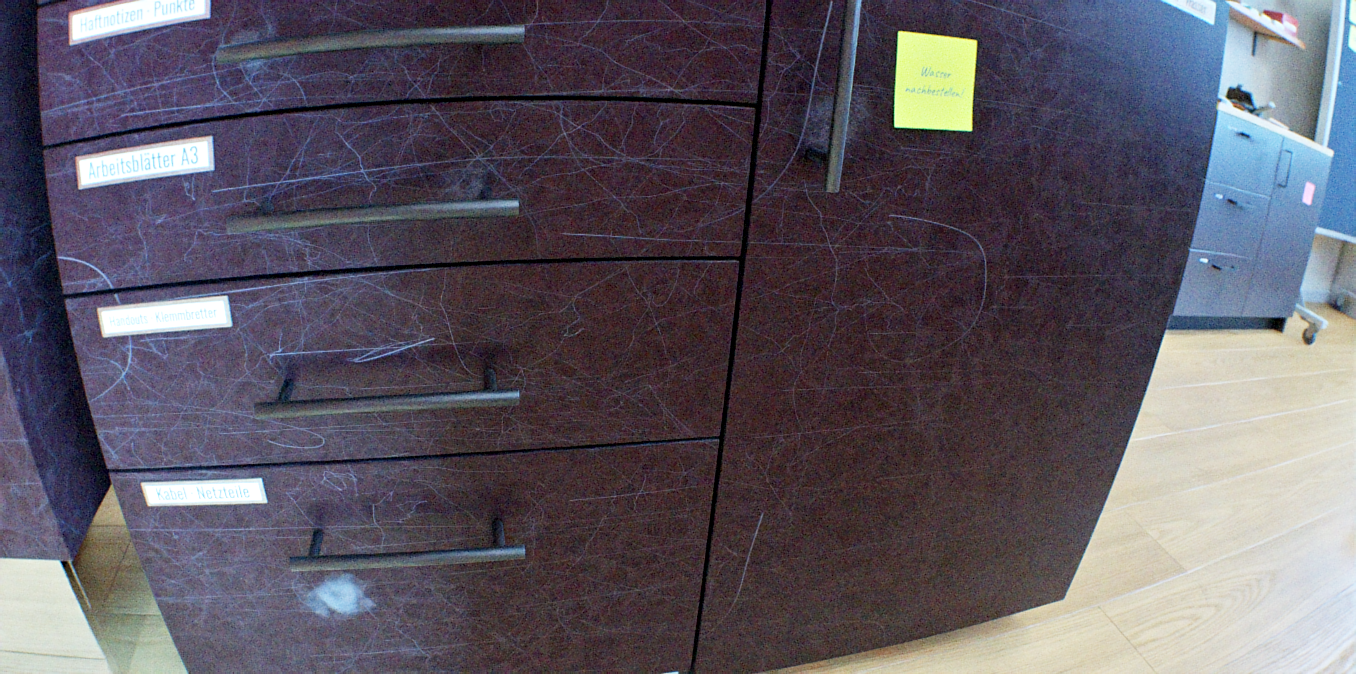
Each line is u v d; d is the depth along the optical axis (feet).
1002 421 2.454
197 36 1.324
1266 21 6.419
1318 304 9.922
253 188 1.526
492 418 1.960
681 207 1.832
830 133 1.705
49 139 1.290
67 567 2.110
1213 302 7.112
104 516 2.495
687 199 1.827
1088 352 2.430
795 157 1.844
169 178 1.447
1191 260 6.714
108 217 1.431
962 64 1.826
